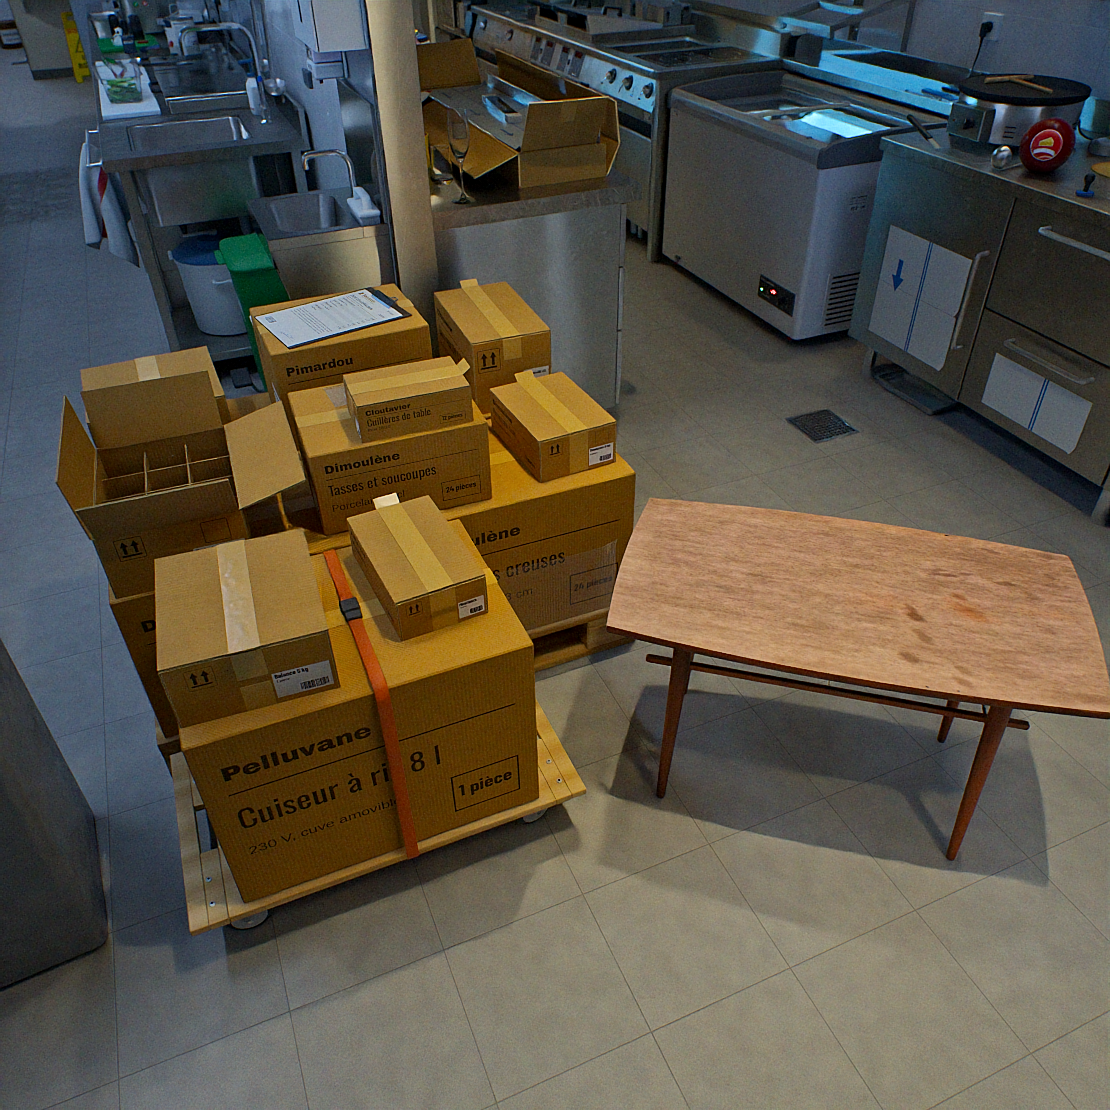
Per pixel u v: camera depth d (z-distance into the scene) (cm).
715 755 214.3
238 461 190.9
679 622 171.0
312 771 156.5
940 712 177.6
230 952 177.6
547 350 231.9
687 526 195.3
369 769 161.9
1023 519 287.2
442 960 175.6
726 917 181.7
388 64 220.2
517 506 204.4
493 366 228.9
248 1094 157.1
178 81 384.9
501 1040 163.6
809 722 221.9
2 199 580.8
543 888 187.5
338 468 186.0
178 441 202.2
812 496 299.3
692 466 315.2
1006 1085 156.3
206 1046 163.6
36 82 891.2
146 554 175.8
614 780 209.0
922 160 300.2
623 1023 165.6
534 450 207.1
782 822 199.3
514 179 274.4
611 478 210.7
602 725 222.3
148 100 373.0
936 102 358.1
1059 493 298.4
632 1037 163.6
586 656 241.5
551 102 253.8
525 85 329.9
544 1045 162.8
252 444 194.5
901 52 387.4
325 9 211.0
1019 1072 157.9
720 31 475.4
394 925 181.5
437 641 161.0
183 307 396.6
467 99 327.4
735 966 173.7
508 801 183.5
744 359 380.7
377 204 250.8
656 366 376.9
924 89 369.9
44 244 510.6
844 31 414.7
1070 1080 156.7
